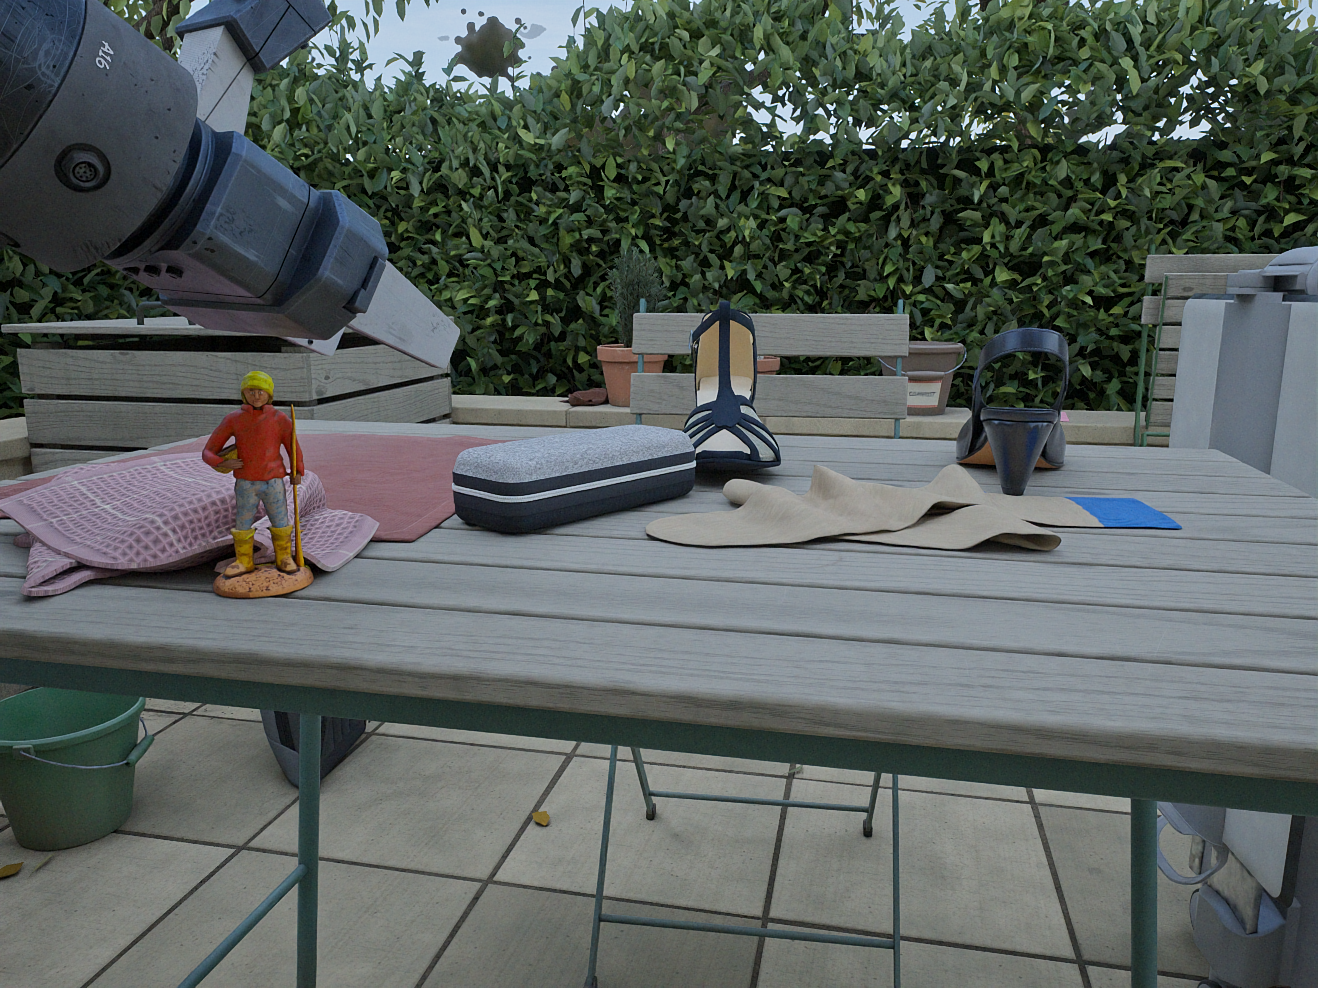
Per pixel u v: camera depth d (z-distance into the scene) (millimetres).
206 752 1841
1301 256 964
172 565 463
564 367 3031
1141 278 2676
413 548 523
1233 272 2095
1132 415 2367
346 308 385
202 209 349
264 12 377
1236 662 367
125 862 1491
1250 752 305
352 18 4357
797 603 433
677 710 344
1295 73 2359
